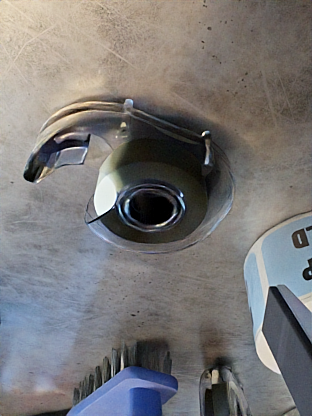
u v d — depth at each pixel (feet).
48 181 0.714
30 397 1.389
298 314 0.281
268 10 0.506
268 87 0.576
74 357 1.172
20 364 1.217
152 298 0.950
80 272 0.892
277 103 0.593
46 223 0.789
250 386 1.259
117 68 0.566
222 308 0.967
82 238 0.815
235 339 1.065
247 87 0.578
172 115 0.614
